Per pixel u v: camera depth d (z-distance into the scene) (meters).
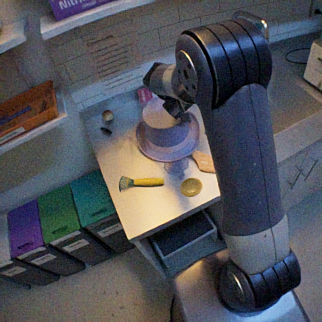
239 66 0.222
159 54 0.971
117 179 0.831
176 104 0.652
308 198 1.584
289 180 0.996
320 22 1.179
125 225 0.722
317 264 1.301
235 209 0.313
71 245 1.189
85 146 1.178
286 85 1.086
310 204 1.554
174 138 0.821
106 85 0.973
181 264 1.468
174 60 1.024
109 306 1.357
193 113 0.929
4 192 1.138
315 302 1.168
